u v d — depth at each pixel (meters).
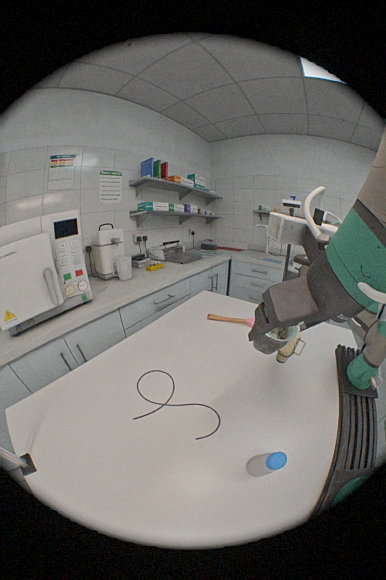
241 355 0.526
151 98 0.673
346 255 0.063
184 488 0.137
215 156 1.816
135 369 0.468
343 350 0.402
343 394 0.248
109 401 0.340
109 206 1.063
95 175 0.857
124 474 0.152
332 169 0.959
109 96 0.483
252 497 0.095
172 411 0.336
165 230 1.646
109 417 0.292
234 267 1.717
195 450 0.232
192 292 1.263
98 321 0.661
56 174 0.608
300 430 0.226
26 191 0.480
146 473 0.166
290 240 0.124
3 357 0.256
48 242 0.405
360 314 0.300
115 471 0.153
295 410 0.288
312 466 0.115
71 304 0.588
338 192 1.050
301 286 0.107
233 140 1.540
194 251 1.901
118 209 1.139
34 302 0.399
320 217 0.116
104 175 0.912
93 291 0.809
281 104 0.563
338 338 0.515
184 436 0.268
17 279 0.325
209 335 0.642
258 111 0.798
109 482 0.120
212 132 1.427
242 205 1.928
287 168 1.336
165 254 1.533
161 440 0.254
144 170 1.082
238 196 1.906
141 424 0.291
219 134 1.467
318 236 0.092
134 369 0.468
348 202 1.011
